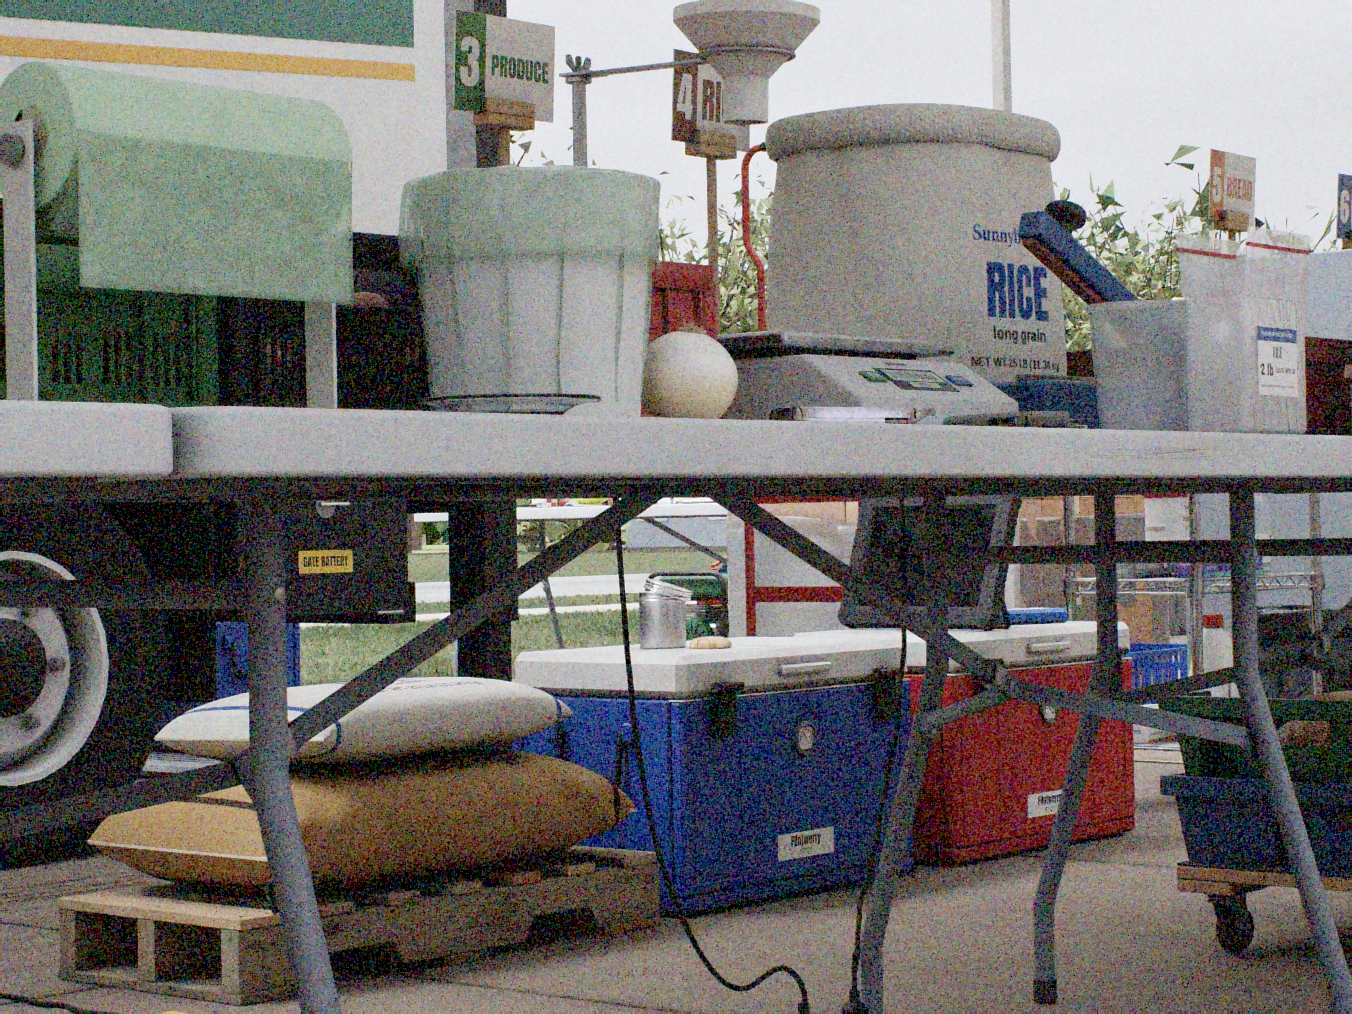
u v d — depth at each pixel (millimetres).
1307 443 2814
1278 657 3604
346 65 6076
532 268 2142
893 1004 3698
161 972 3914
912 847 5021
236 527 5842
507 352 2148
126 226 2091
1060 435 2453
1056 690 3066
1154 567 6112
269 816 1937
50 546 5492
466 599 6422
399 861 4036
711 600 12369
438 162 6291
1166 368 3161
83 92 1886
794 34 2834
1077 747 3640
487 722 4223
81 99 1881
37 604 2121
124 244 2096
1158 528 6236
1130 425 3027
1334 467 2859
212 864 3925
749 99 2848
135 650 5646
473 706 4202
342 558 6069
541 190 2139
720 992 3820
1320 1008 3604
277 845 1932
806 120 3178
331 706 2281
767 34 2816
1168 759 7331
